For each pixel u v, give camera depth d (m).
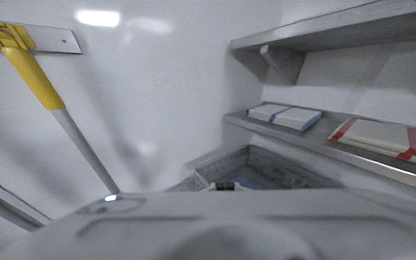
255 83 0.659
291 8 0.517
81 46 0.273
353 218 0.062
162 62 0.374
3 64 0.231
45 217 0.384
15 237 0.365
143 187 0.550
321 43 0.370
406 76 0.373
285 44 0.380
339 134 0.336
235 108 0.660
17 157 0.295
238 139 0.818
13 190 0.317
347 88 0.472
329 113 0.519
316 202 0.076
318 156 0.622
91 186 0.422
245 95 0.658
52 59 0.259
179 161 0.603
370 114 0.450
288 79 0.538
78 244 0.051
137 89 0.369
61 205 0.396
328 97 0.521
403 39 0.331
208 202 0.082
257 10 0.474
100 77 0.313
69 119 0.273
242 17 0.452
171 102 0.447
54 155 0.331
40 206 0.365
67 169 0.361
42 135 0.301
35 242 0.053
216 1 0.382
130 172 0.481
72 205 0.415
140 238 0.053
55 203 0.384
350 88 0.466
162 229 0.061
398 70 0.379
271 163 0.635
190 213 0.071
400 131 0.334
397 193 0.464
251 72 0.606
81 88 0.303
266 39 0.352
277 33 0.327
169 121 0.476
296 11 0.508
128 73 0.341
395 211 0.063
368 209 0.066
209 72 0.478
